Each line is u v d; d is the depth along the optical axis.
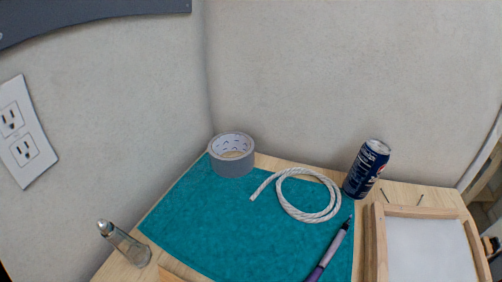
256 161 0.408
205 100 0.418
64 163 0.112
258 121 0.414
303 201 0.308
